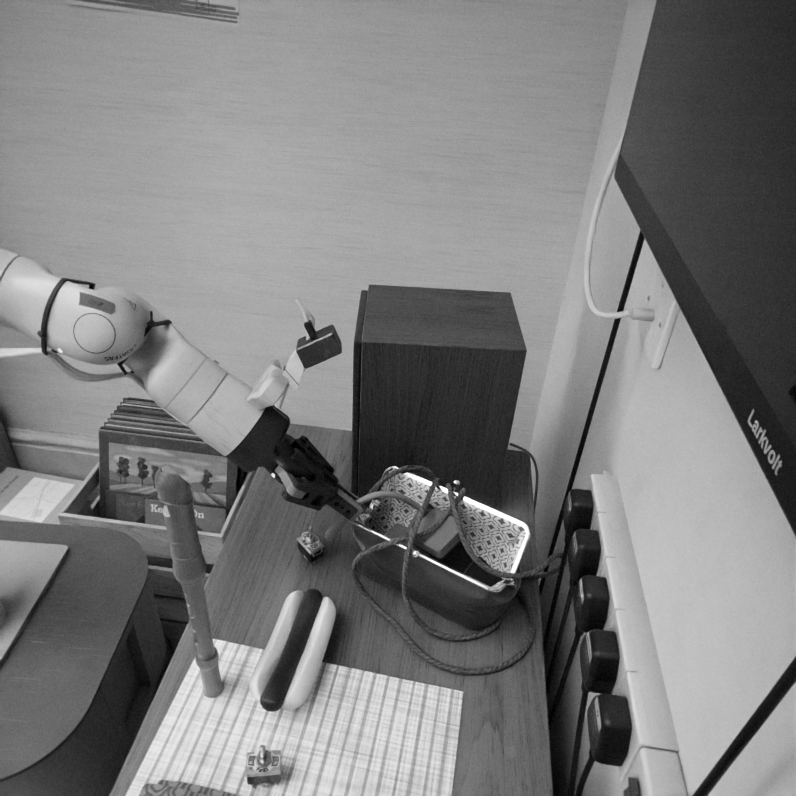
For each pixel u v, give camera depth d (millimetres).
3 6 1113
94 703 972
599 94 1074
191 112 1173
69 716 937
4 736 910
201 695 695
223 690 701
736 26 306
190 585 587
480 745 669
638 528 660
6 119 1224
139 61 1135
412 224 1240
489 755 661
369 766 644
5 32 1136
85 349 609
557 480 1122
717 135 314
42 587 1103
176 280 1374
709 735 455
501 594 732
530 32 1036
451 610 782
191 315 1419
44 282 604
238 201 1257
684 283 338
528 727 687
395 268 1295
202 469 1437
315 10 1057
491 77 1080
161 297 1402
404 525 864
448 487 787
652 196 412
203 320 1422
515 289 1288
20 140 1243
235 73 1127
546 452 1268
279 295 1363
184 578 575
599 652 578
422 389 822
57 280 607
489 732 680
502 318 848
